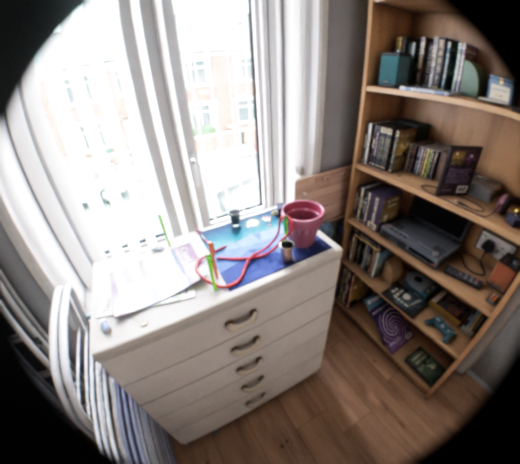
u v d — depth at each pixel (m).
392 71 0.887
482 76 0.740
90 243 0.979
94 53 0.706
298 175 1.345
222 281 0.728
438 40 0.783
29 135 0.740
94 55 0.707
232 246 0.863
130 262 0.813
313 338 1.054
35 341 0.840
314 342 1.080
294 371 1.134
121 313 0.618
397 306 1.188
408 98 1.101
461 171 0.823
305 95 1.097
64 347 0.580
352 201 1.300
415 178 1.014
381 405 1.168
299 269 0.764
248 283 0.716
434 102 1.001
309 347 1.080
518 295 0.890
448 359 1.256
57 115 0.719
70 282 1.022
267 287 0.727
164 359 0.661
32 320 0.822
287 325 0.892
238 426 1.128
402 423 1.079
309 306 0.904
